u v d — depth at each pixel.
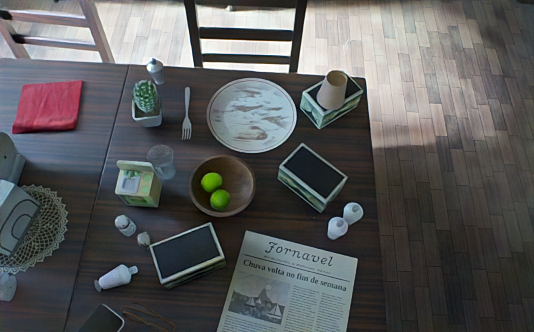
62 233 0.979
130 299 0.920
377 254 0.999
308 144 1.131
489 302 1.703
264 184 1.069
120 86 1.188
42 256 0.951
